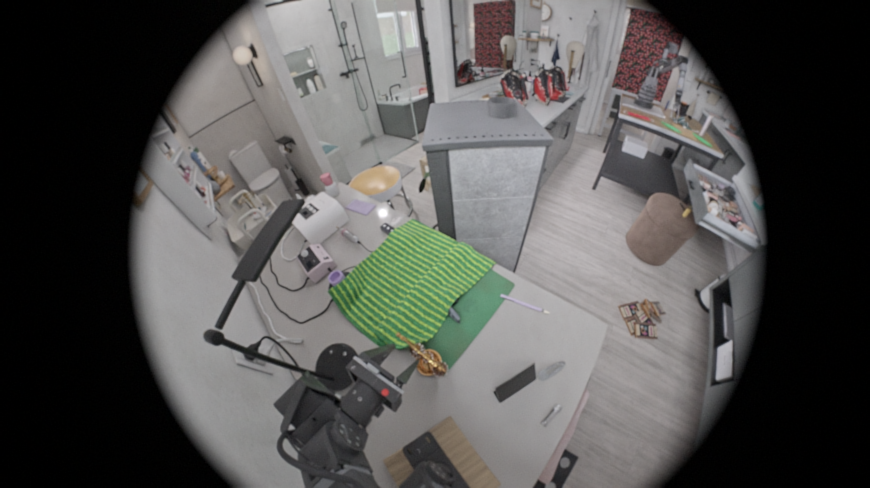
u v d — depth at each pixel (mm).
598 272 1439
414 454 369
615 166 1904
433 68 1196
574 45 1593
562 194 2015
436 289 607
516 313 573
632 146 2012
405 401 458
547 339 519
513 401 438
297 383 232
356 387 293
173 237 389
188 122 1334
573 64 1732
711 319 842
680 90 1090
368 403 278
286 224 337
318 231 779
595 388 984
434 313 579
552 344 509
